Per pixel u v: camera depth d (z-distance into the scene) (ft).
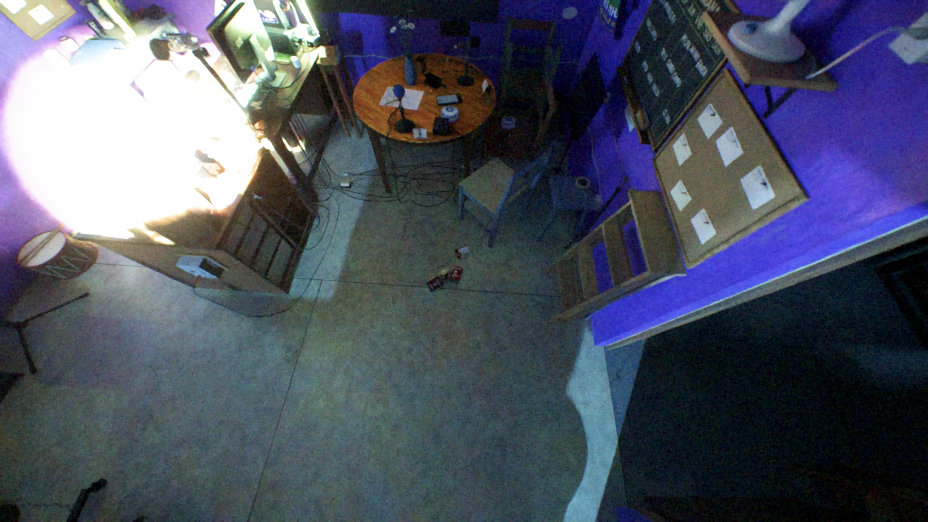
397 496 5.368
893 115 2.149
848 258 2.569
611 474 5.634
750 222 3.187
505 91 8.389
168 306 6.856
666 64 4.799
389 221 8.189
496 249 7.888
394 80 7.223
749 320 7.192
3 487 5.179
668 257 4.232
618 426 6.023
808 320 7.243
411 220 8.230
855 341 7.028
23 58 6.581
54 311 6.698
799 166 2.775
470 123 6.575
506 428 5.942
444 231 8.097
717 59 3.769
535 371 6.474
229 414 5.878
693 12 4.249
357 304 7.045
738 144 3.392
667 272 4.124
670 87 4.665
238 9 5.935
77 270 7.058
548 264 7.730
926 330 7.037
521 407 6.131
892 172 2.138
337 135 9.711
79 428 5.658
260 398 6.034
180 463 5.469
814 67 2.565
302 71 7.277
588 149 7.933
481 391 6.248
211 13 8.547
